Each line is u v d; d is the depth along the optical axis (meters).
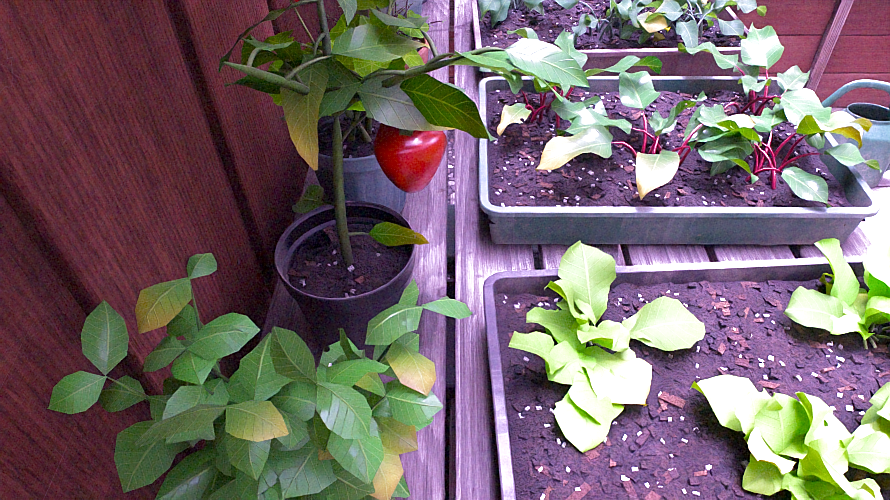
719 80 0.683
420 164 0.393
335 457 0.249
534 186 0.569
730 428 0.366
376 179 0.549
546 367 0.405
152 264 0.387
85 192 0.317
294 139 0.334
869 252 0.424
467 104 0.314
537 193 0.559
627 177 0.581
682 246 0.568
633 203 0.553
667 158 0.526
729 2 0.745
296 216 0.611
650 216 0.525
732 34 0.744
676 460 0.372
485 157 0.583
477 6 0.870
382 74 0.332
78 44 0.311
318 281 0.444
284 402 0.269
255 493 0.265
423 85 0.331
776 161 0.590
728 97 0.674
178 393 0.233
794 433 0.355
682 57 0.748
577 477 0.369
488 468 0.417
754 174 0.557
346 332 0.445
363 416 0.218
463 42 0.880
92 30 0.324
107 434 0.332
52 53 0.291
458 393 0.461
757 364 0.419
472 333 0.501
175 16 0.439
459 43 0.878
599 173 0.586
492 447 0.429
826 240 0.434
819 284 0.473
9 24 0.261
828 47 1.936
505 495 0.348
